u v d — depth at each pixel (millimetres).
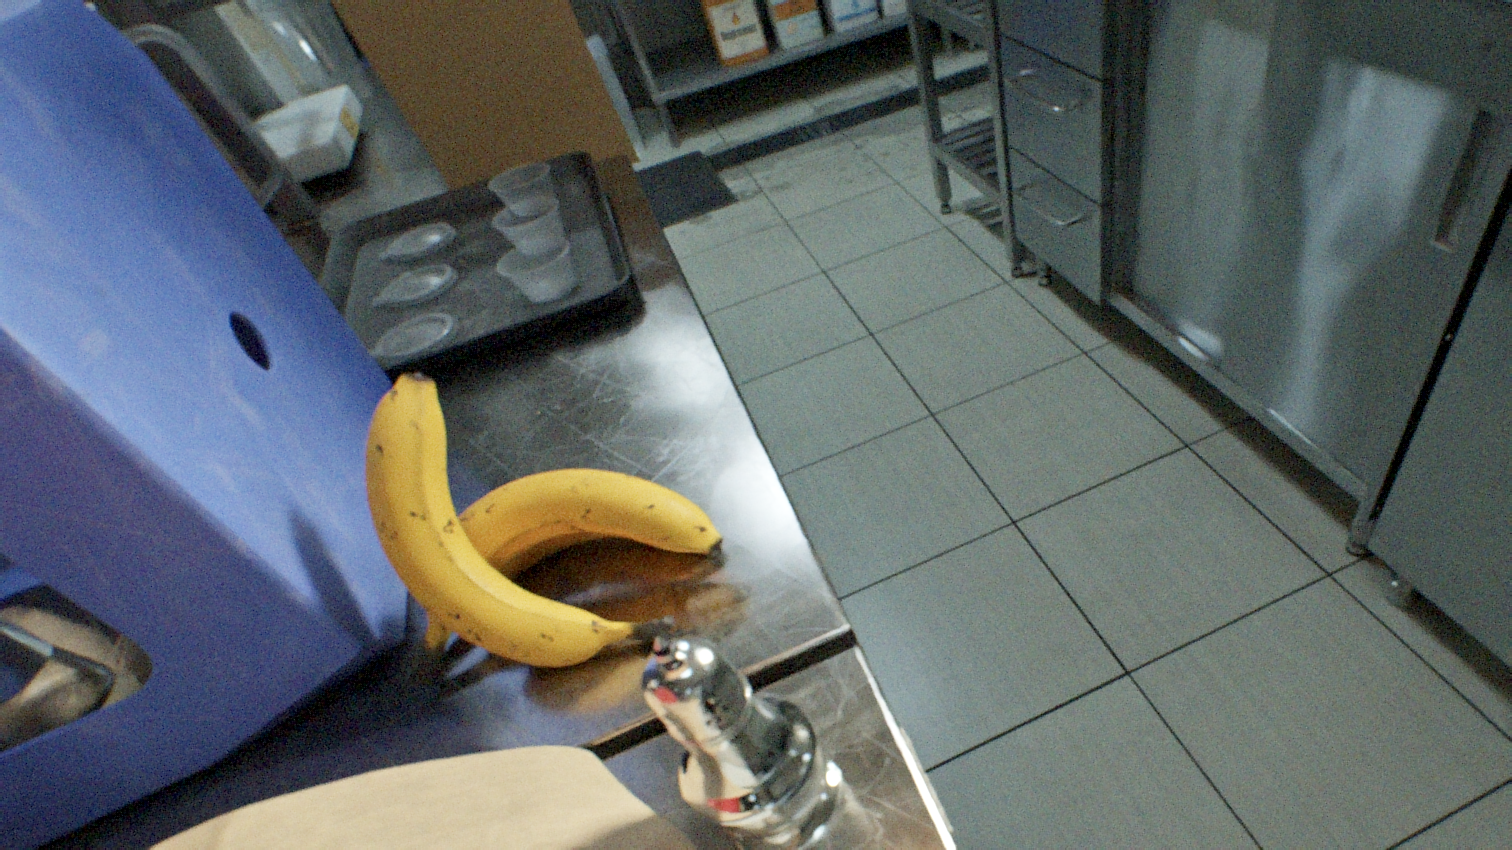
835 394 1858
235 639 345
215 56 994
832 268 2262
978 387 1790
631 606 415
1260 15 1051
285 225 868
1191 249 1399
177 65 748
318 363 448
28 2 325
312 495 385
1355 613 1255
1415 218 943
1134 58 1325
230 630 341
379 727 388
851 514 1583
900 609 1404
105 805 367
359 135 1067
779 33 3020
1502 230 810
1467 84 822
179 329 333
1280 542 1371
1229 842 1056
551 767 325
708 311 2207
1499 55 782
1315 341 1183
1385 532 1157
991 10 1598
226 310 375
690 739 254
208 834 269
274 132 975
